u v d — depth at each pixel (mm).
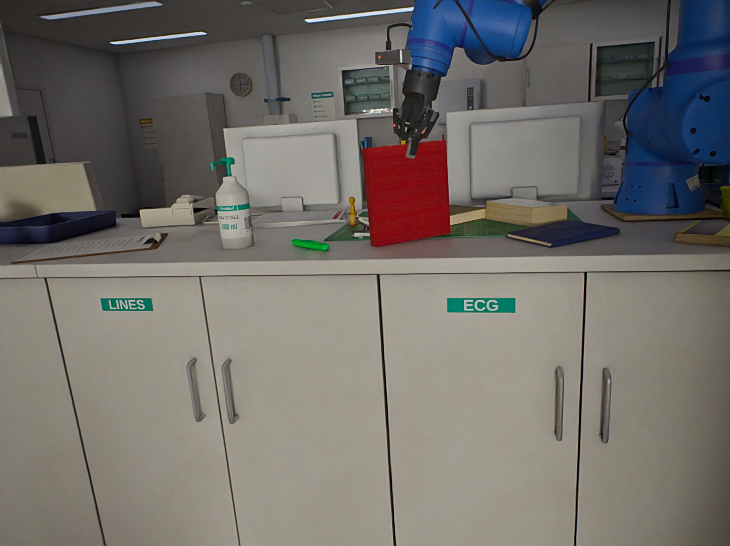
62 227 1500
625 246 995
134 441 1285
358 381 1122
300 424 1178
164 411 1244
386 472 1166
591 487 1078
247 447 1223
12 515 1436
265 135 1862
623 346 992
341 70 6396
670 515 1060
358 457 1170
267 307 1120
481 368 1060
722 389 976
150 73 7225
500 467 1107
